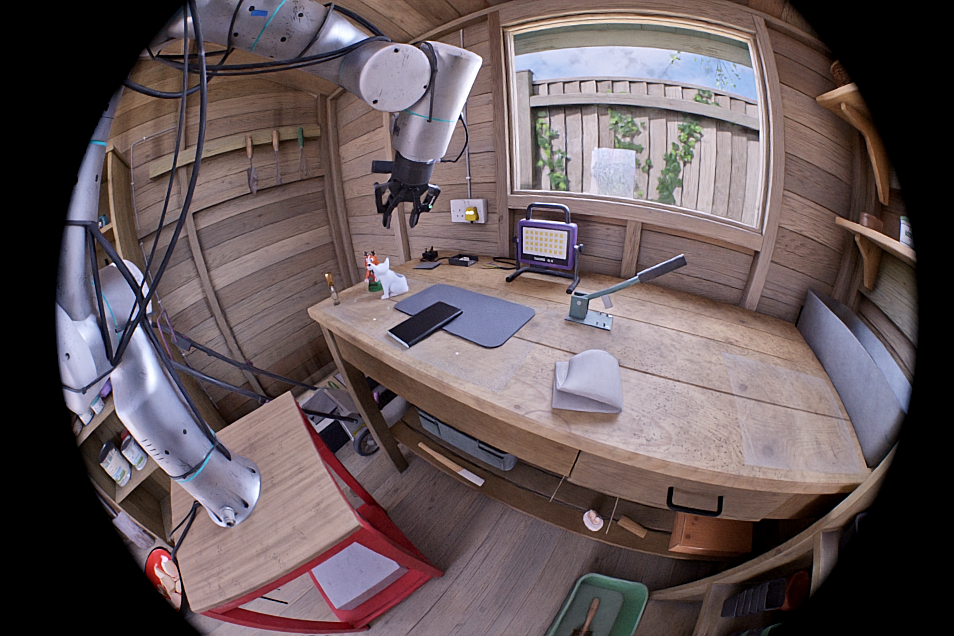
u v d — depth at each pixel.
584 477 0.343
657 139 0.996
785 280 0.424
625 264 0.687
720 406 0.270
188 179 0.539
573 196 0.703
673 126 0.910
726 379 0.312
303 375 1.393
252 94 0.637
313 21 0.131
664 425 0.269
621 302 0.575
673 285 0.664
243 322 0.999
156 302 0.518
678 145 0.938
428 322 0.504
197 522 0.141
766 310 0.494
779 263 0.424
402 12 0.476
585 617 0.407
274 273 1.125
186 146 0.457
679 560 0.495
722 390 0.294
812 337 0.302
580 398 0.327
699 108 0.744
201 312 0.766
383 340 0.479
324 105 1.004
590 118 1.131
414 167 0.389
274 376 0.900
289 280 1.219
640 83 0.875
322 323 0.585
